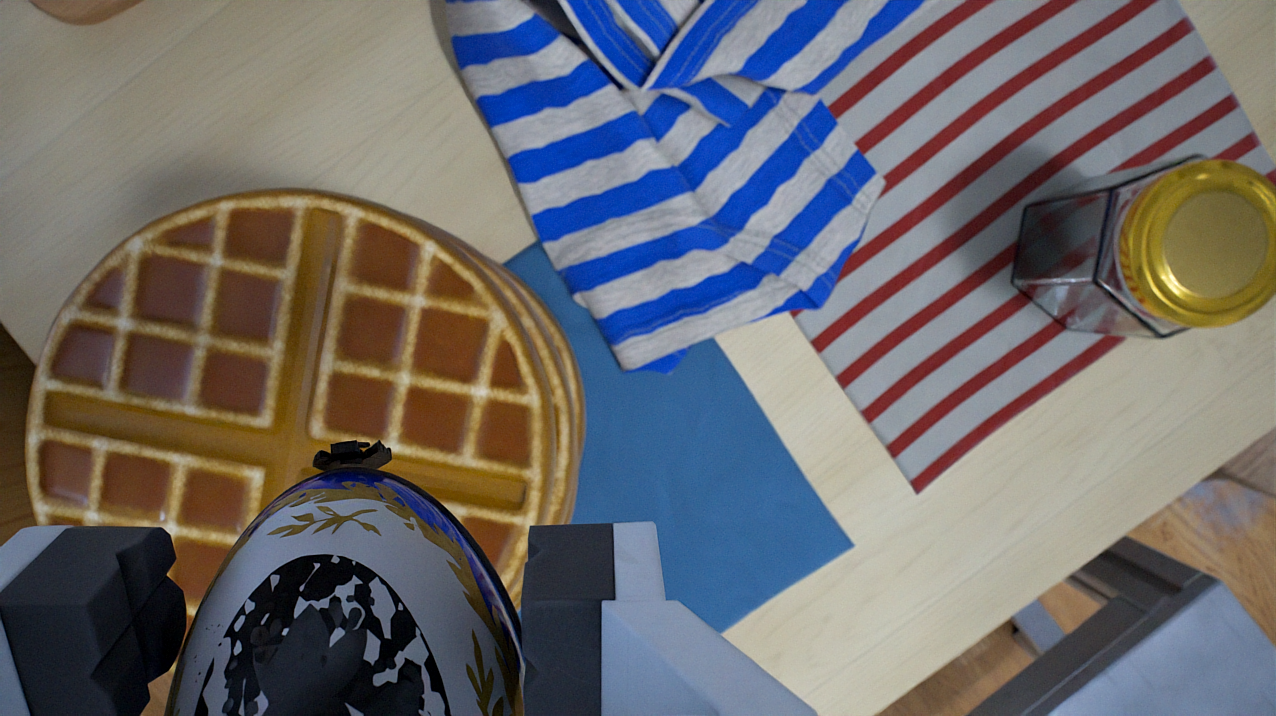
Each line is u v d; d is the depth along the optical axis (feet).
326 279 0.957
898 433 1.462
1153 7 1.410
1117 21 1.413
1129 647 1.690
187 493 0.962
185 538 0.963
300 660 0.285
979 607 1.496
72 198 1.408
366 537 0.320
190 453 0.957
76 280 1.420
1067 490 1.482
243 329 0.951
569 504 1.162
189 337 0.945
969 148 1.426
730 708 0.235
